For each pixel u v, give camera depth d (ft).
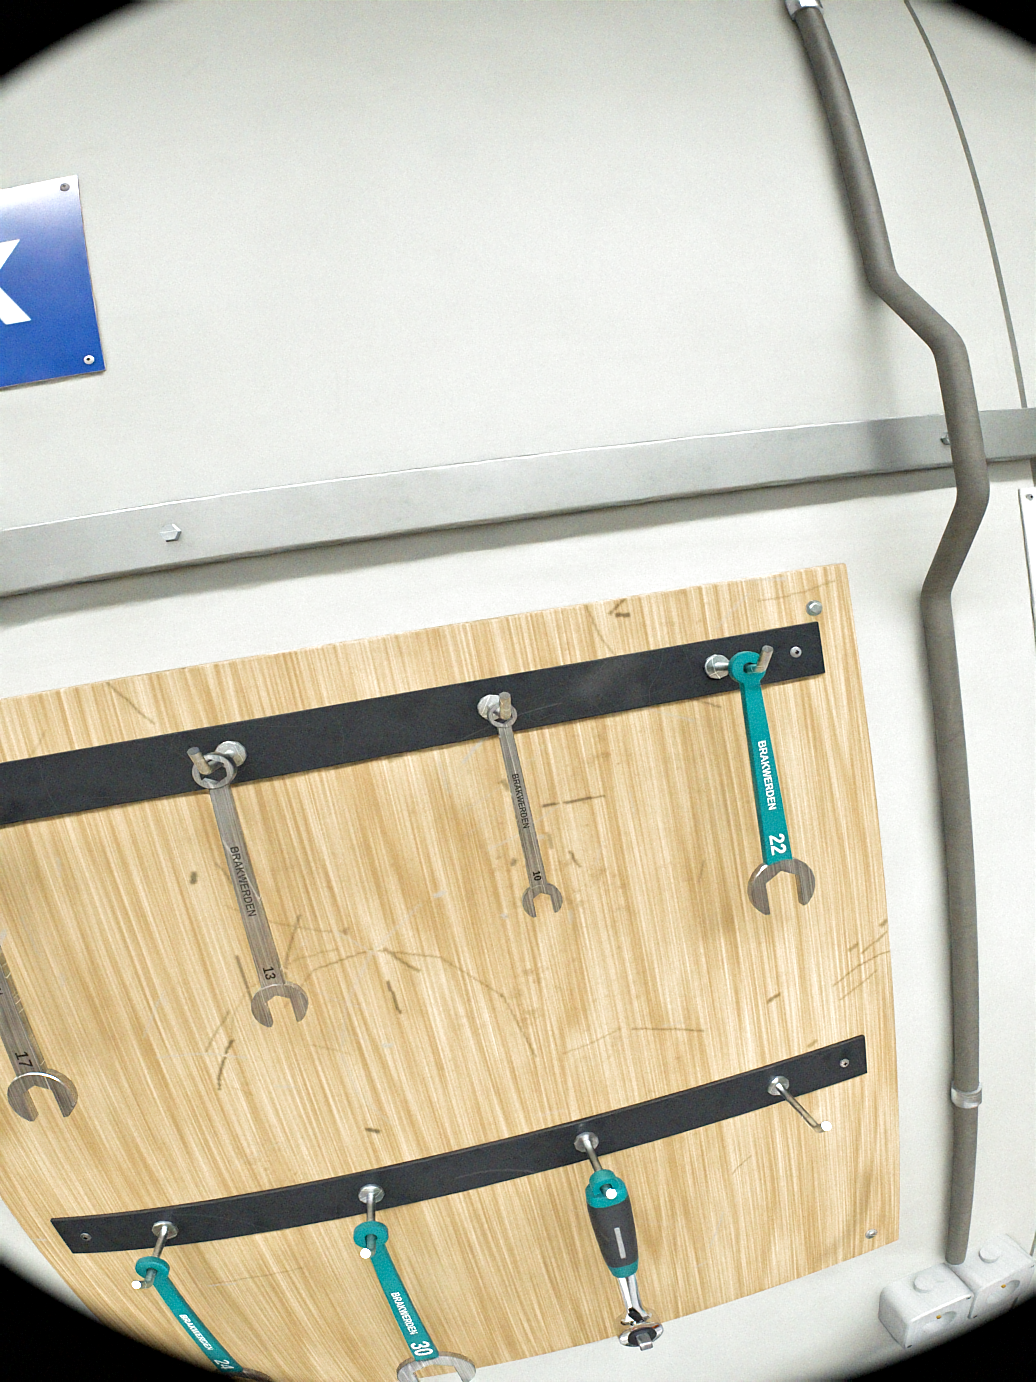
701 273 1.541
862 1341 2.036
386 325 1.425
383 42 1.352
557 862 1.552
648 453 1.485
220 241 1.343
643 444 1.481
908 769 1.773
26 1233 1.396
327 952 1.473
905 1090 1.894
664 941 1.623
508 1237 1.633
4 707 1.302
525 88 1.422
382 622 1.485
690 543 1.599
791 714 1.626
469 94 1.401
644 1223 1.705
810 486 1.642
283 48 1.314
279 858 1.435
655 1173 1.692
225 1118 1.465
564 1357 1.788
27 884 1.341
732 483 1.528
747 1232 1.776
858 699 1.657
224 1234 1.477
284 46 1.313
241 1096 1.467
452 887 1.512
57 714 1.324
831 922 1.707
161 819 1.382
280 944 1.452
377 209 1.395
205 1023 1.437
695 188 1.518
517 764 1.344
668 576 1.597
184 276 1.337
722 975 1.662
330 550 1.450
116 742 1.348
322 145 1.358
